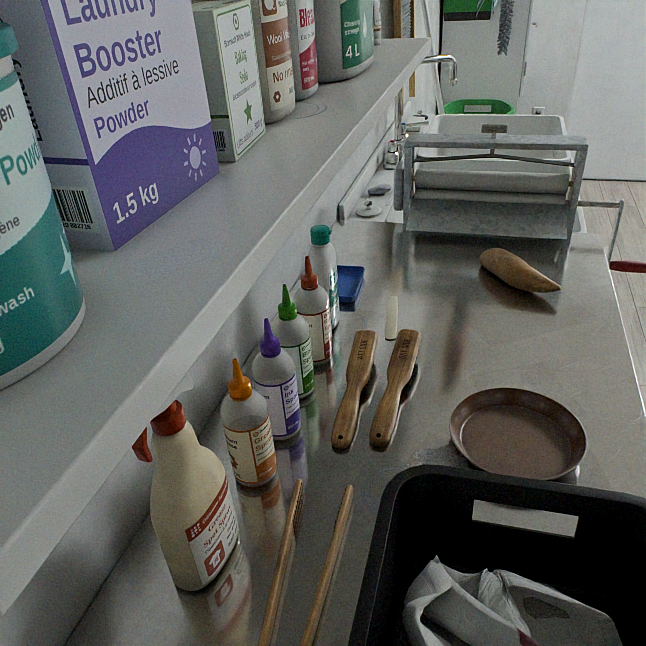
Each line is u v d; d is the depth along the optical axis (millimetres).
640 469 736
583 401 847
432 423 829
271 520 707
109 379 257
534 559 601
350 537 680
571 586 604
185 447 556
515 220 1288
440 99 2344
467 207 1331
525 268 1093
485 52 3146
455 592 502
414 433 815
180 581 623
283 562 635
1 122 227
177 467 559
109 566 661
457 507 598
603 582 591
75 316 287
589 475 734
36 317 258
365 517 702
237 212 409
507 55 3126
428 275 1189
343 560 655
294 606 613
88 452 222
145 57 374
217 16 448
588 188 3862
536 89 3689
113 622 611
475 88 3260
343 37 734
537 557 599
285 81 601
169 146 411
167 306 307
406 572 611
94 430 229
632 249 3111
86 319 301
